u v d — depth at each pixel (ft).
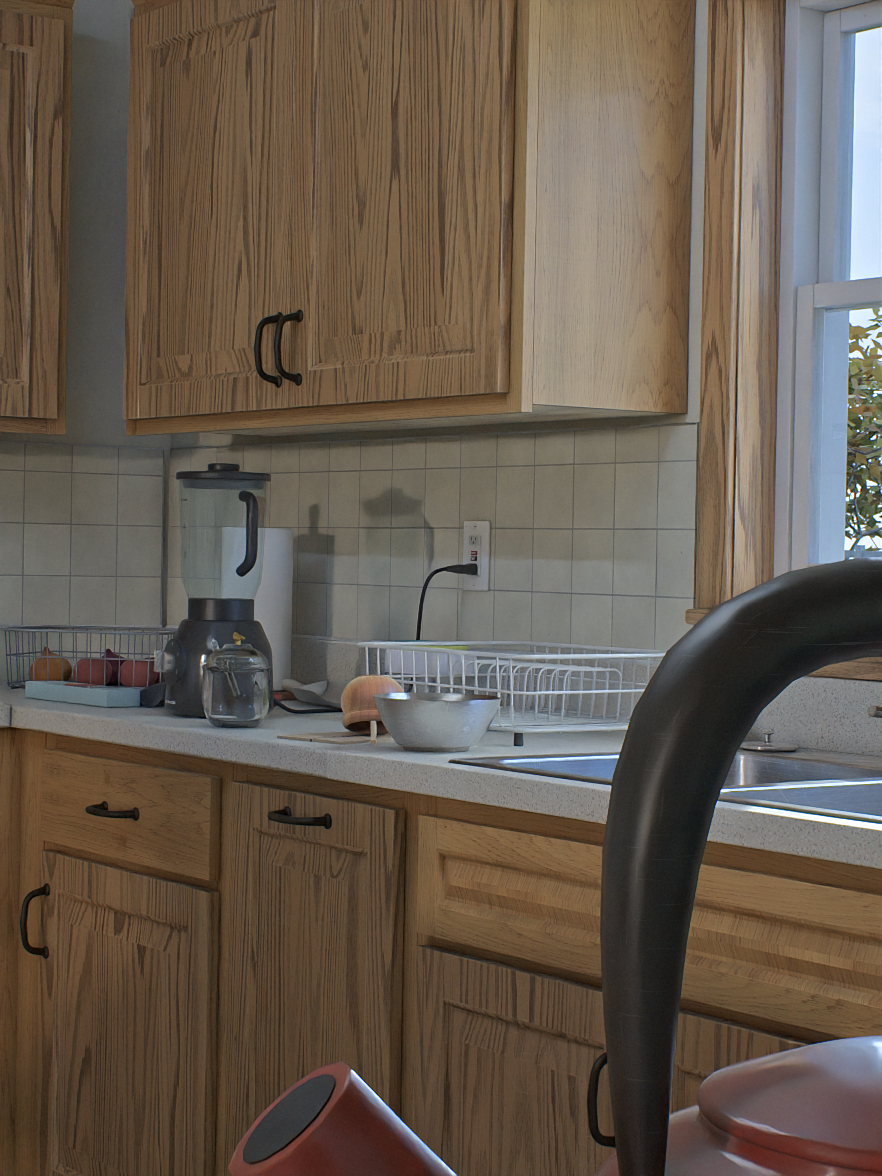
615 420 11.969
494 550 12.734
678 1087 8.468
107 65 15.354
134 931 11.778
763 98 11.284
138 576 15.524
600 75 11.171
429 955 9.702
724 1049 8.262
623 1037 1.355
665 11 11.391
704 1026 8.347
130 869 11.902
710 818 1.355
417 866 9.894
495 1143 9.334
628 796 1.358
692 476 11.449
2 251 13.802
